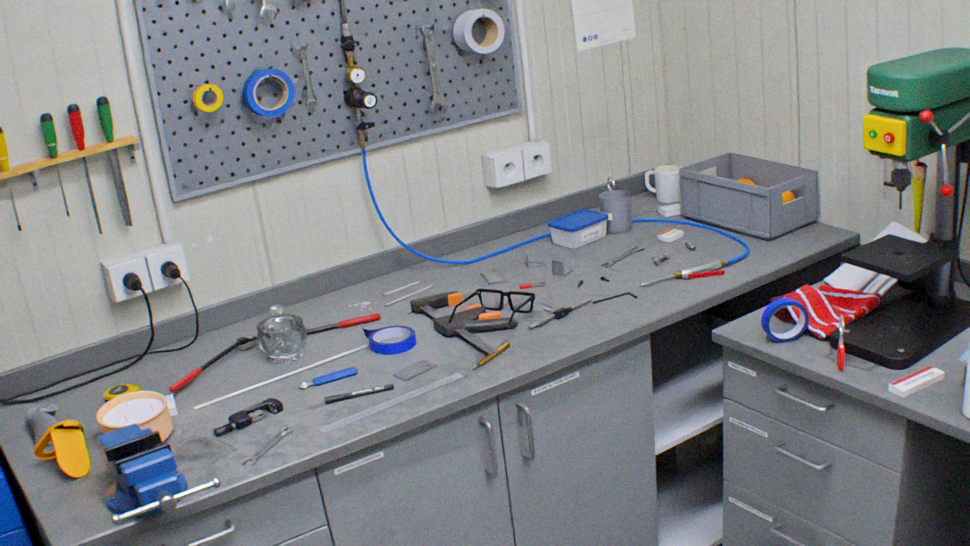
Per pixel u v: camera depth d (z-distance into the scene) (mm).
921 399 1922
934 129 1902
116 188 2190
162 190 2292
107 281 2246
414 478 2053
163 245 2307
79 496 1779
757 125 2810
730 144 2916
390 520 2047
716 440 3101
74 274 2222
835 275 2376
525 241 2779
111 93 2163
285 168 2430
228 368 2235
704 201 2764
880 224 2572
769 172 2799
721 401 2682
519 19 2692
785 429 2250
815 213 2713
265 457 1872
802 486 2258
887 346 2080
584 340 2209
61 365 2236
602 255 2654
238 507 1840
